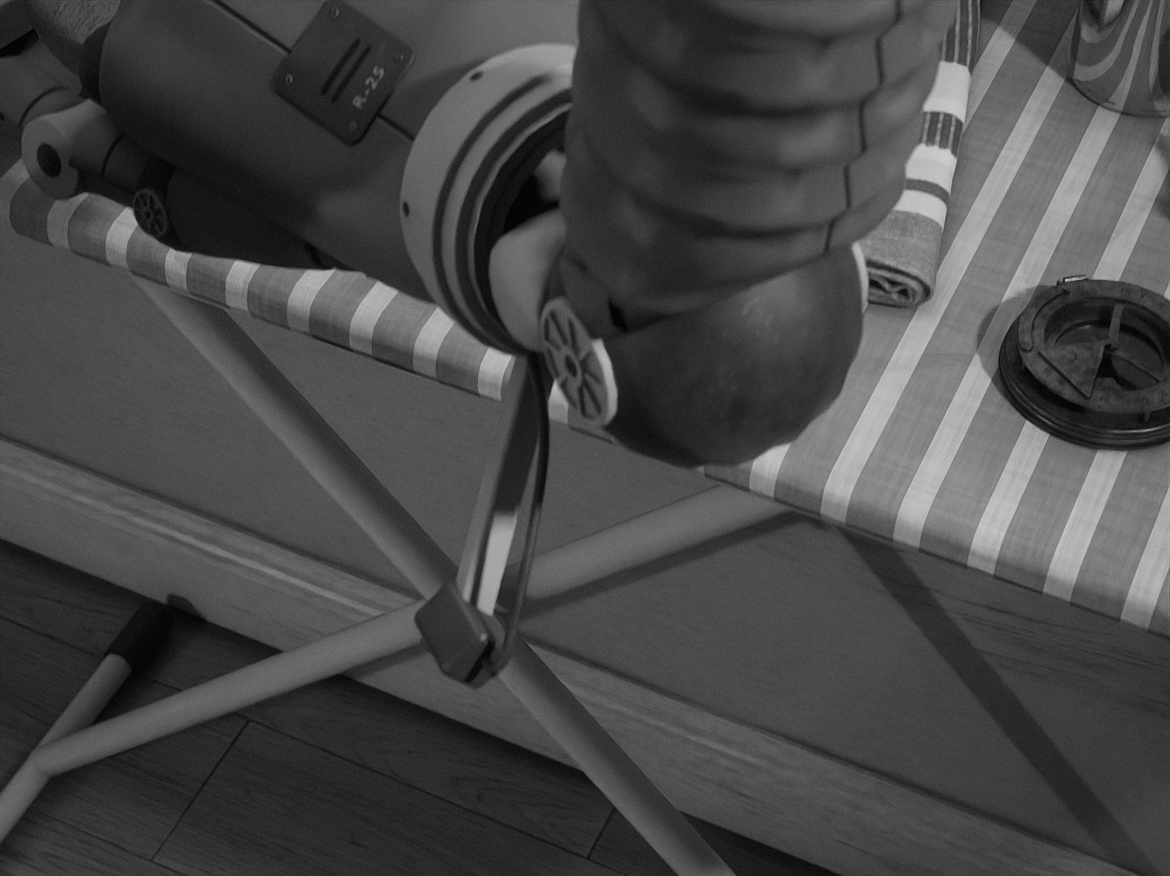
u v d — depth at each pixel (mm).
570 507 1626
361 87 664
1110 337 896
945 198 961
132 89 705
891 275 918
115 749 1710
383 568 1784
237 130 684
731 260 512
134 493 1864
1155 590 829
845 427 883
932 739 1620
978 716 1580
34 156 777
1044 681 1524
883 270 919
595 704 1758
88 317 1734
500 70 626
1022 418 888
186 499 1843
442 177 612
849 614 1568
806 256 516
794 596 1581
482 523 645
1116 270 948
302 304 933
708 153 484
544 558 1325
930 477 865
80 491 1890
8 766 1824
